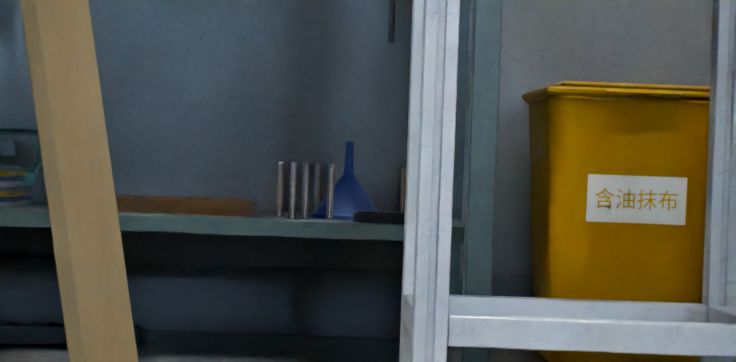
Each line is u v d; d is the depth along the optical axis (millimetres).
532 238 3277
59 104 1444
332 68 3428
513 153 3440
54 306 3409
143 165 3417
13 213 2869
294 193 2935
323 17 3427
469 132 2811
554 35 3442
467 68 3437
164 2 3417
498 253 3440
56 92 1436
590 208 3023
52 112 1396
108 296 1599
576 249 3026
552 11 3442
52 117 1392
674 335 2205
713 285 2545
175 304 3417
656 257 3031
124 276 1755
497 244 3440
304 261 3428
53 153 1390
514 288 3438
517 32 3440
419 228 2197
